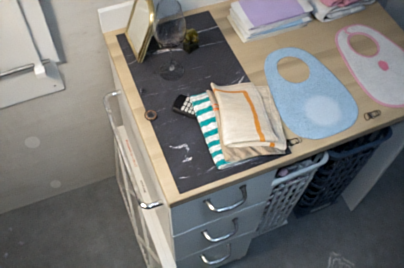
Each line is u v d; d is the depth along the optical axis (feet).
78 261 5.908
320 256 6.074
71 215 6.264
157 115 3.652
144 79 3.882
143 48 3.848
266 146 3.444
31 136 5.122
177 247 4.307
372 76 3.995
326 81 3.946
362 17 4.445
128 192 5.734
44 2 3.740
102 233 6.141
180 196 3.301
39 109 4.809
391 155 5.109
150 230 4.851
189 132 3.603
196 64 3.997
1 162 5.279
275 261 6.019
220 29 4.257
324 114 3.748
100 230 6.164
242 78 3.929
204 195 3.406
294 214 6.407
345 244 6.178
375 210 6.478
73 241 6.058
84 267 5.868
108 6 4.067
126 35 4.100
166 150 3.504
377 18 4.449
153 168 3.489
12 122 4.794
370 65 4.067
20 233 6.078
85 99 4.992
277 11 4.185
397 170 6.862
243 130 3.442
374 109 3.810
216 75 3.936
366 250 6.136
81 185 6.487
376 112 3.793
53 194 6.376
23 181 5.798
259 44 4.169
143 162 4.412
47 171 5.839
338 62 4.089
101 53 4.518
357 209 6.479
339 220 6.376
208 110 3.556
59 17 3.936
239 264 5.981
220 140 3.467
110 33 4.178
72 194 6.442
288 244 6.157
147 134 3.584
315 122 3.699
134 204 5.537
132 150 5.395
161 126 3.624
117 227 6.200
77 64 4.504
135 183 3.822
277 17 4.132
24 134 5.041
